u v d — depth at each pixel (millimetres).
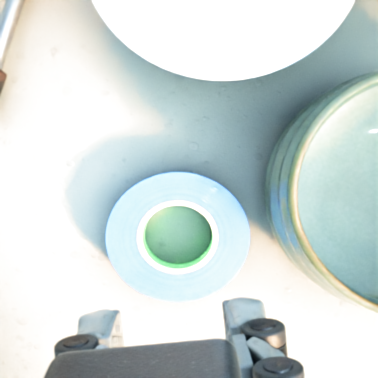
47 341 349
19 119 347
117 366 107
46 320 349
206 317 350
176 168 348
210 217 329
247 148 348
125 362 108
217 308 349
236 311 206
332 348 350
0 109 347
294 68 347
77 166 347
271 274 349
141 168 348
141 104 347
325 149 333
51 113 347
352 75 347
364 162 336
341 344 350
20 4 330
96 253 348
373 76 271
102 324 205
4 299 349
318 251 330
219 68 312
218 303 349
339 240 335
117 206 329
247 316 201
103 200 348
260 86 347
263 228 349
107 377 104
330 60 347
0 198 348
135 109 347
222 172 348
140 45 301
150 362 108
